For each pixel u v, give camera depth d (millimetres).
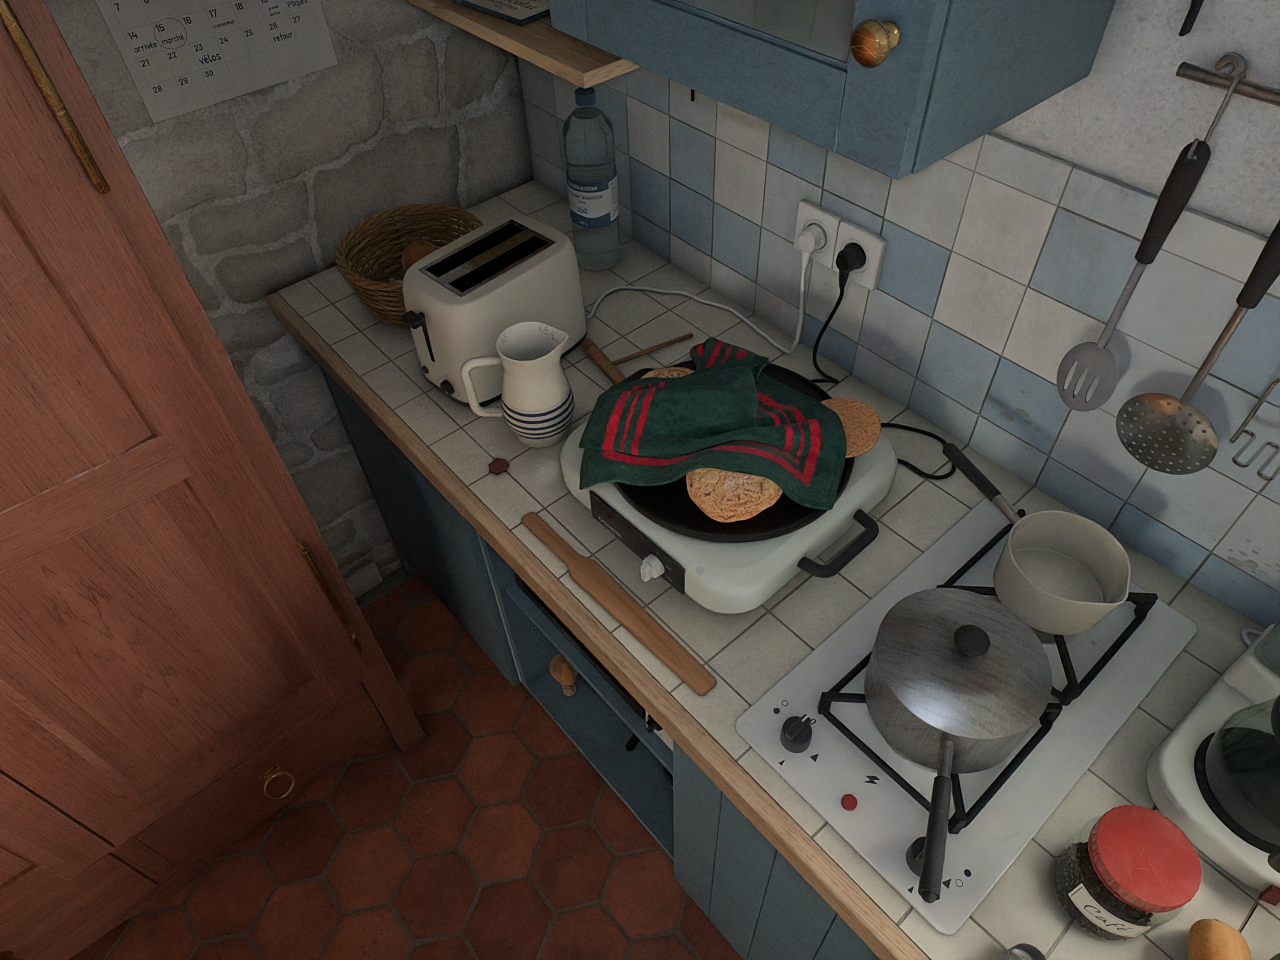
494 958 1581
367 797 1797
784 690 949
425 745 1873
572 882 1669
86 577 1068
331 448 1834
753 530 989
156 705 1268
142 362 961
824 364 1337
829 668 966
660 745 1334
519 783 1808
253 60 1301
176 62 1234
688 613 1028
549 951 1587
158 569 1134
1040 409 1077
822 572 988
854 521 1067
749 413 1066
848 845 837
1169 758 845
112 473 1011
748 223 1325
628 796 1645
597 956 1579
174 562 1145
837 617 1018
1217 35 739
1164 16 762
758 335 1391
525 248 1269
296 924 1631
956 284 1078
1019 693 788
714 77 805
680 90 1289
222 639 1283
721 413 1069
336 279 1539
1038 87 776
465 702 1942
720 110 1245
